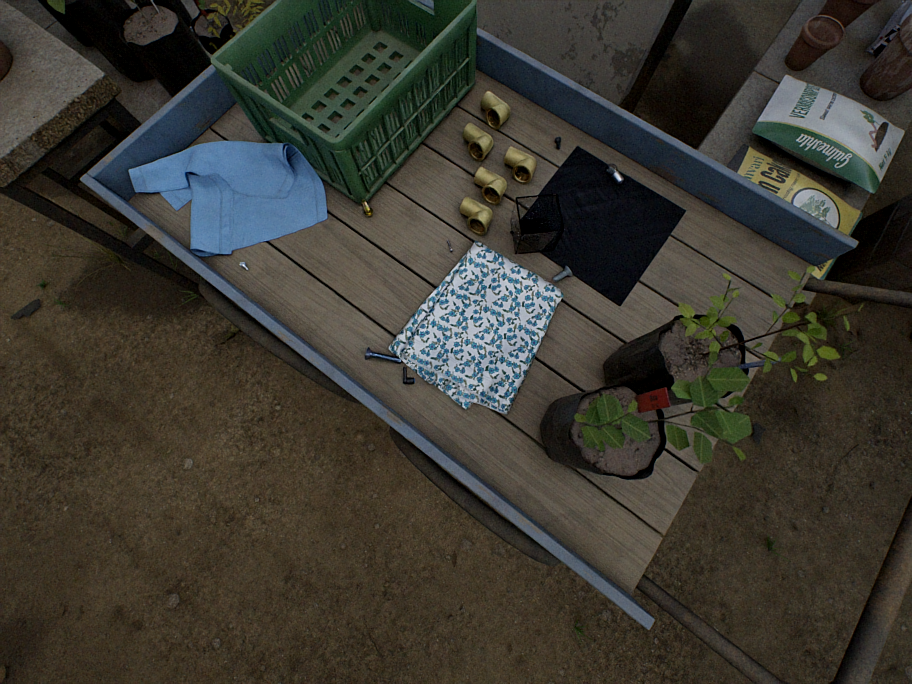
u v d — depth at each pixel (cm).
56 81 66.4
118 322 148.1
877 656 43.8
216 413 139.6
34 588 125.2
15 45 68.4
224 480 133.6
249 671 119.6
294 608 123.7
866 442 136.4
